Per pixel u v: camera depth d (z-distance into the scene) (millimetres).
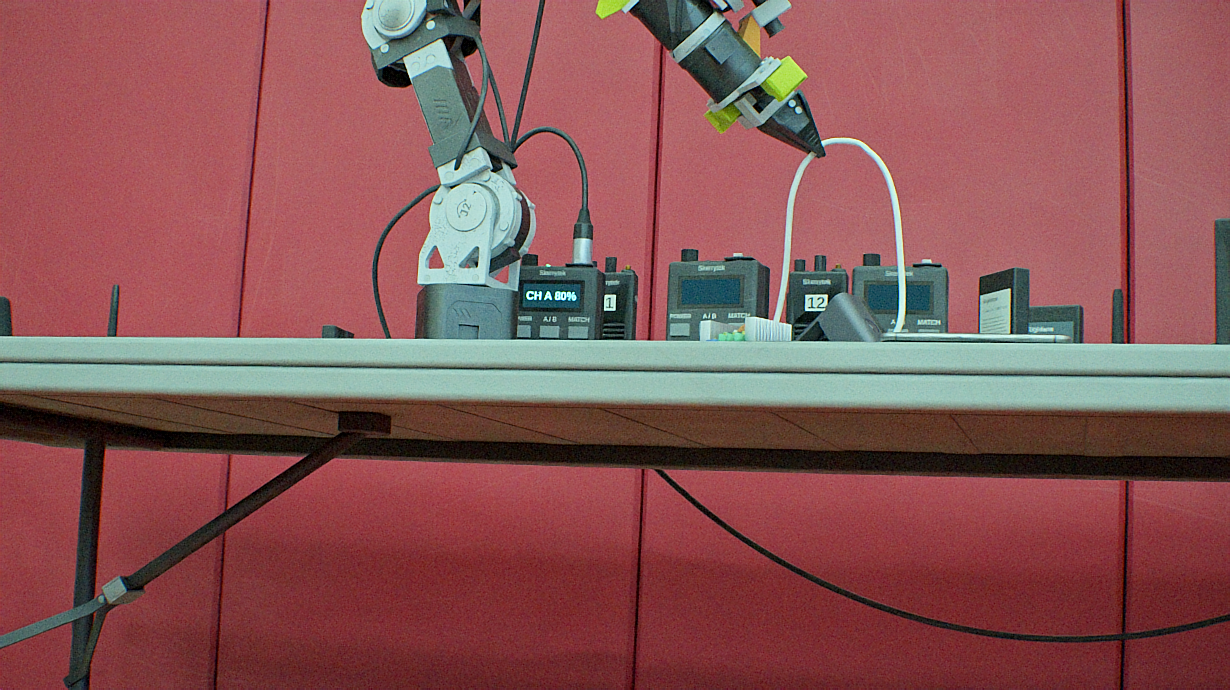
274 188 2296
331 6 2312
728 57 1325
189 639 2235
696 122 2122
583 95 2175
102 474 1886
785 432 1549
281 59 2324
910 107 2039
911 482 1973
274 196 2294
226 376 1210
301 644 2183
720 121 1415
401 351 1167
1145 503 1885
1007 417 1319
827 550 1991
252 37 2345
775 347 1087
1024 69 2002
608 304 1667
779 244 2065
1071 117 1976
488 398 1146
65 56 2445
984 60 2019
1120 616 1880
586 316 1471
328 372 1185
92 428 1865
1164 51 1952
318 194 2273
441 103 1363
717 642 2015
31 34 2473
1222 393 997
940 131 2023
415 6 1376
